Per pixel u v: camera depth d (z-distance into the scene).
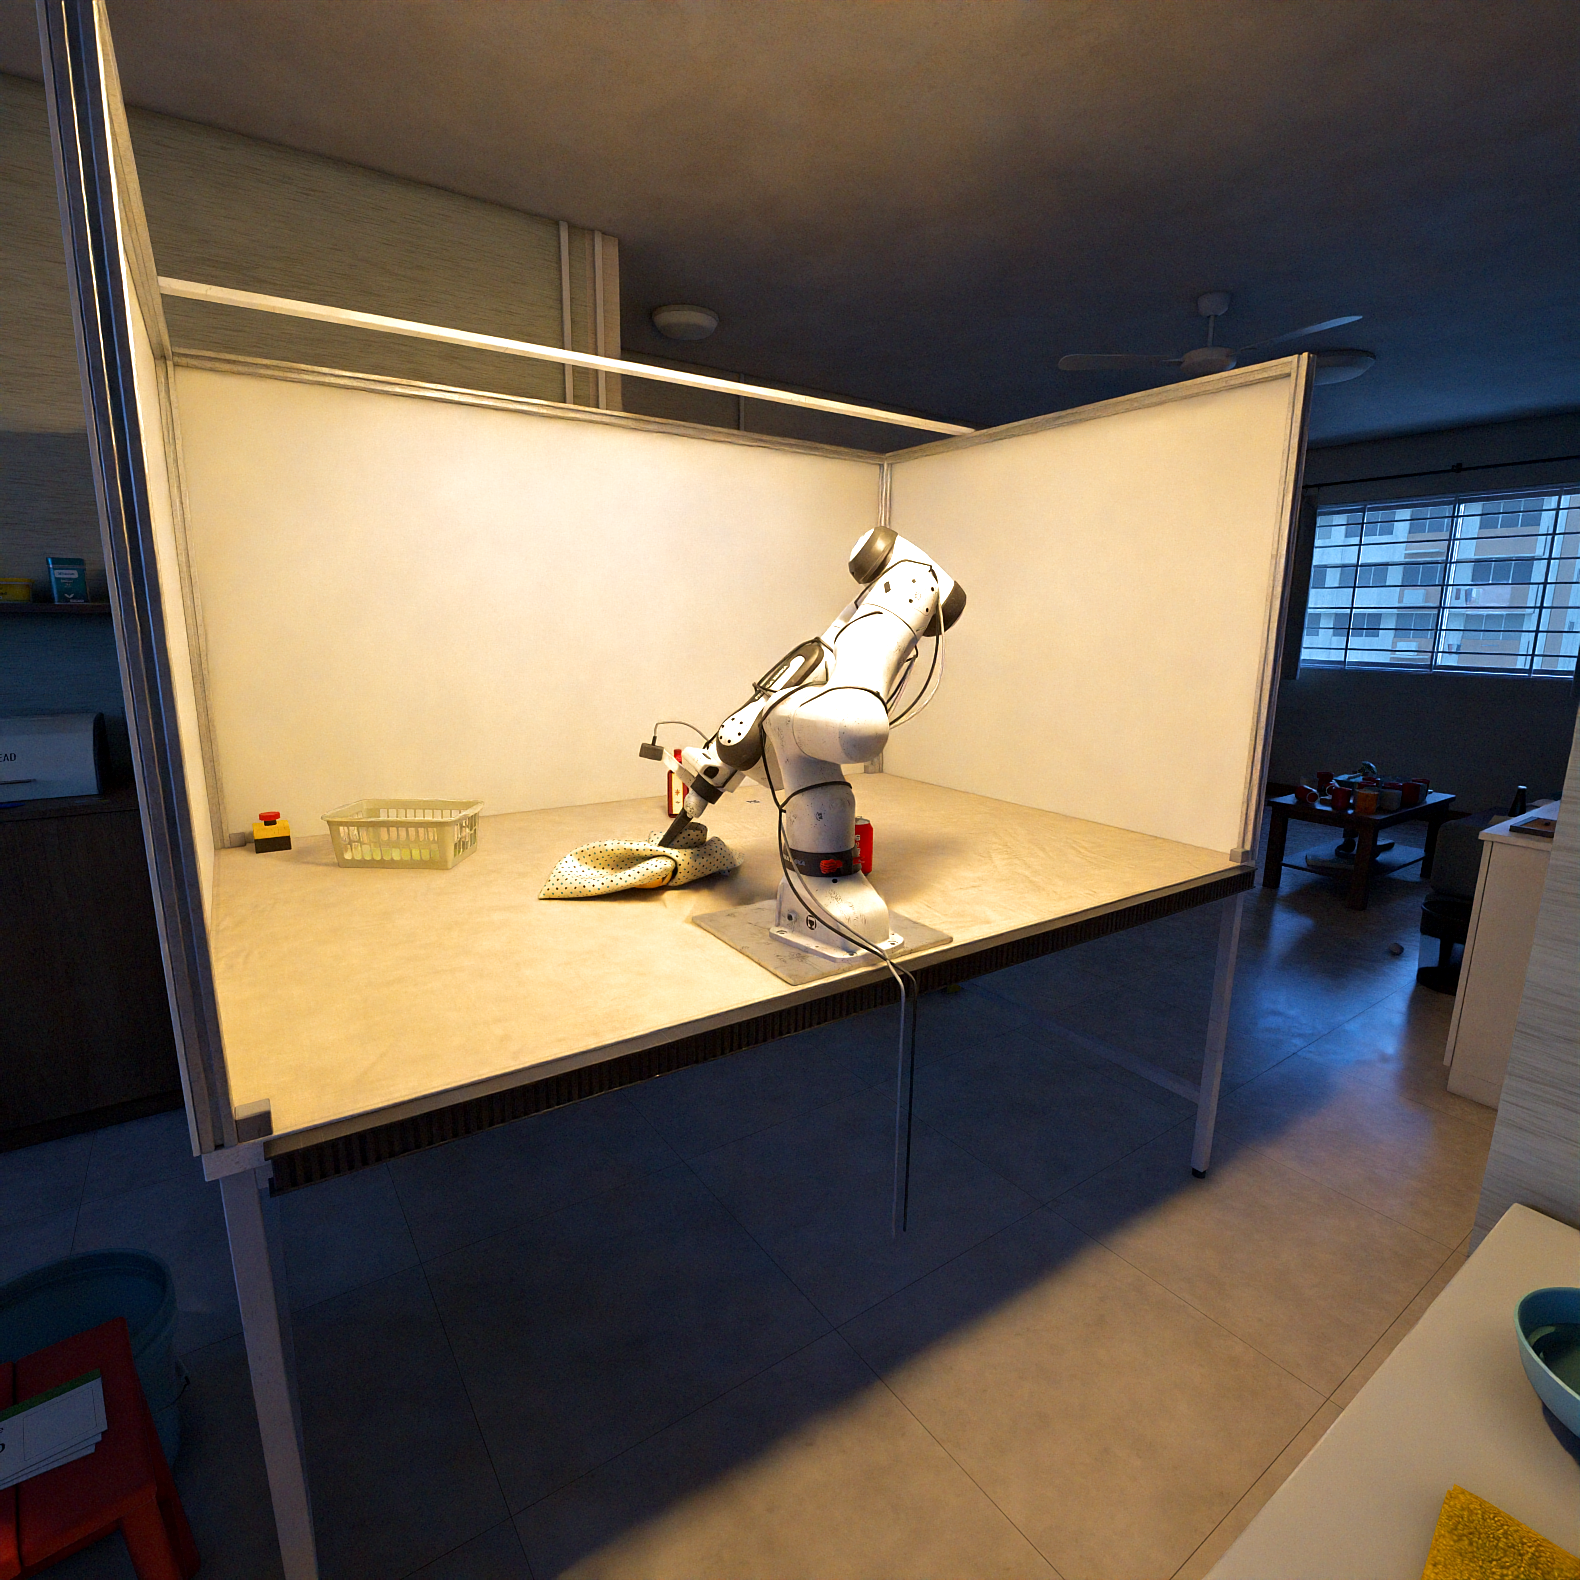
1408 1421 0.570
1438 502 5.553
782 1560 1.143
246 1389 1.387
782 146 2.301
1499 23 1.756
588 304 2.853
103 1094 2.063
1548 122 2.098
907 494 2.606
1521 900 2.158
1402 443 5.597
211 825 1.794
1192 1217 1.832
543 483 2.090
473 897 1.515
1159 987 3.018
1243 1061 2.502
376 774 1.989
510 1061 0.951
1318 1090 2.344
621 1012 1.075
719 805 2.305
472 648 2.063
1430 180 2.398
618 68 1.974
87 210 0.621
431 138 2.267
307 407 1.786
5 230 2.013
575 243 2.794
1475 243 2.782
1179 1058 2.518
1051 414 2.099
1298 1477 0.532
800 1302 1.594
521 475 2.057
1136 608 1.993
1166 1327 1.539
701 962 1.237
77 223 0.618
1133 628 2.005
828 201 2.605
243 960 1.220
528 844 1.881
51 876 1.935
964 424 5.410
